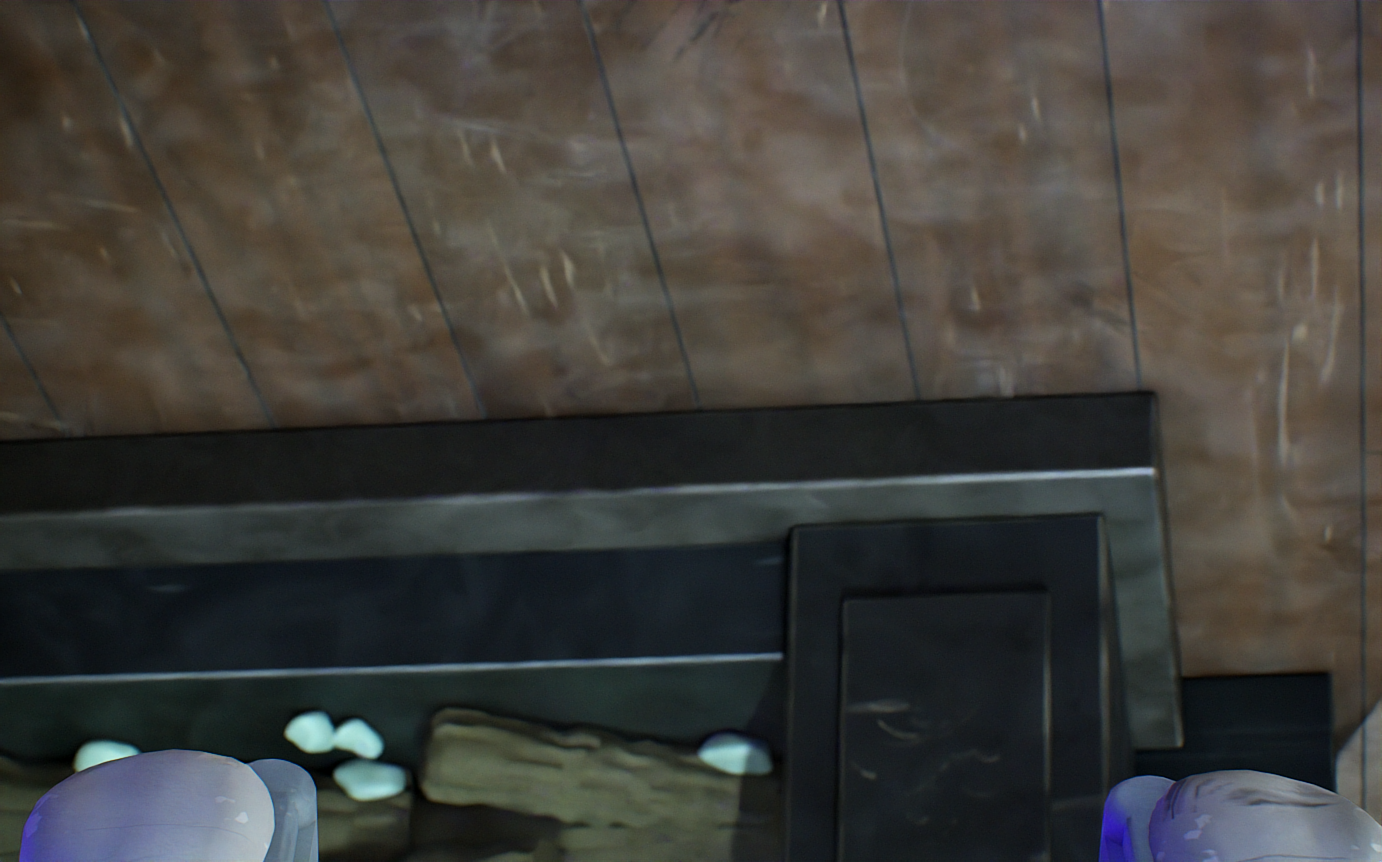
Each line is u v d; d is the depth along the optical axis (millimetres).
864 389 2108
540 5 1819
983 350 2069
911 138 1902
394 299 2047
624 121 1899
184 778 181
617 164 1931
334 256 2013
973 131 1894
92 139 1928
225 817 178
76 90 1892
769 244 1988
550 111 1894
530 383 2116
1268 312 2025
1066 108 1874
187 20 1839
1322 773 2341
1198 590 2292
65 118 1913
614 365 2096
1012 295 2021
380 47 1853
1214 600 2302
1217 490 2188
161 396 2143
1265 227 1957
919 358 2078
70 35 1853
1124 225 1960
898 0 1805
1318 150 1896
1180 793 182
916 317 2043
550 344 2080
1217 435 2136
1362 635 2333
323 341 2086
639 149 1919
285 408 2149
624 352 2085
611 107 1889
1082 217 1956
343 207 1973
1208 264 1988
